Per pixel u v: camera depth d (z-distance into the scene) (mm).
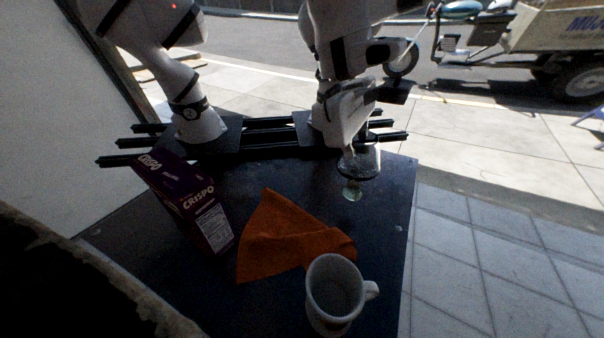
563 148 1978
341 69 299
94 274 204
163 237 487
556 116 2414
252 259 440
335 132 302
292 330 354
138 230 503
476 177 1700
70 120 1140
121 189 1437
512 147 2002
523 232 1336
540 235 1324
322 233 470
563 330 993
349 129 319
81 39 1099
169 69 574
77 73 1116
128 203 1502
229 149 692
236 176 642
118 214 540
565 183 1652
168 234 492
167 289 405
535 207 1481
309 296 284
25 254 222
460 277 1128
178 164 359
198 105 655
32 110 1036
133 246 473
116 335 170
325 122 304
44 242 234
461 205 1484
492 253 1230
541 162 1835
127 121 1346
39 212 1158
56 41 1040
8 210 266
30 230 242
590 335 989
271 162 694
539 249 1258
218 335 352
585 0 2793
